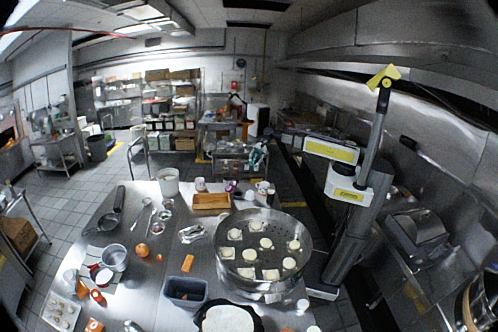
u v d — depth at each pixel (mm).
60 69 2332
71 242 1727
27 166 2788
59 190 2571
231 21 4270
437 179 1461
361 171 969
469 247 931
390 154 2244
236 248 1031
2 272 492
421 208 1522
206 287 809
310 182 3544
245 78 6080
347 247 1245
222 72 5648
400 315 929
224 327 702
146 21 2581
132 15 2140
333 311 1442
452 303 621
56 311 480
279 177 3625
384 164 1070
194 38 5270
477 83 474
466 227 1020
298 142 1246
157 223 1271
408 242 1185
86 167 3419
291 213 2750
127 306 726
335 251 1355
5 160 1954
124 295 778
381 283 1258
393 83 2048
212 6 3071
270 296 830
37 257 1293
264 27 4773
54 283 644
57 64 2283
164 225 1316
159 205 1505
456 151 1277
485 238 767
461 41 655
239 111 6406
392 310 1033
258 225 1167
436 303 681
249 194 1649
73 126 2975
